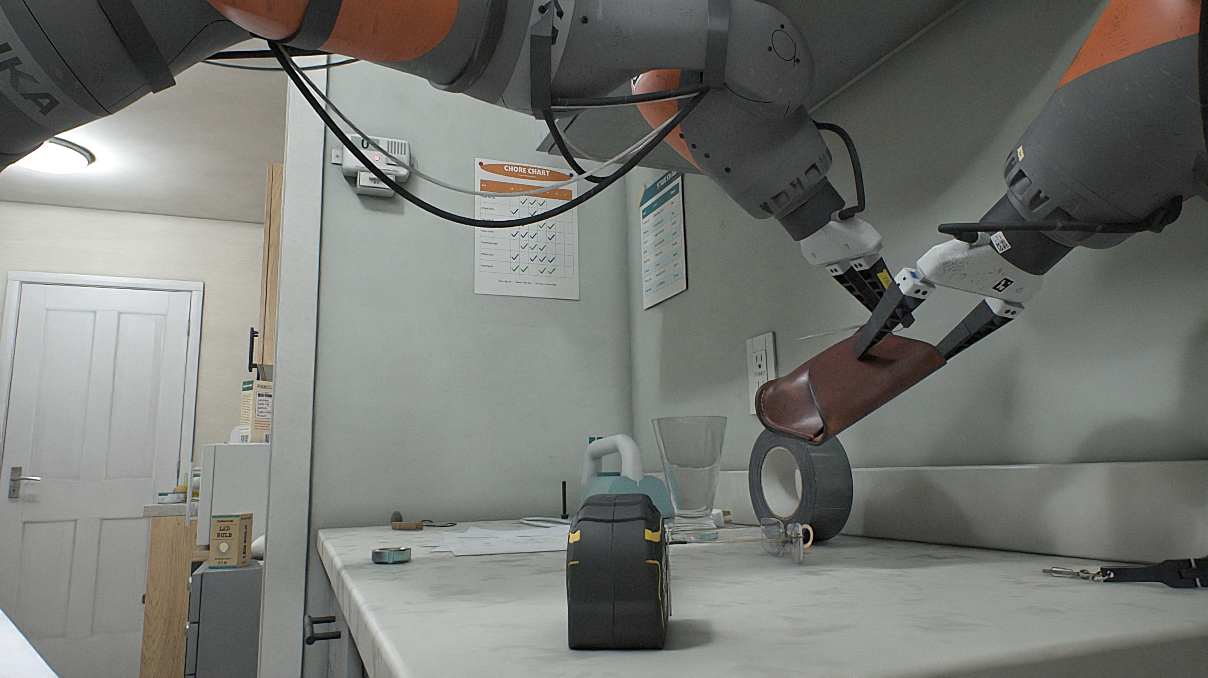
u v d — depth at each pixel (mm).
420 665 341
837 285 994
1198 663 378
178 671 2488
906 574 588
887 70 925
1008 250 555
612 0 632
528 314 1530
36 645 3723
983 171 788
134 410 4049
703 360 1312
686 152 746
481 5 587
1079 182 496
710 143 712
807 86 686
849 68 942
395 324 1431
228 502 2115
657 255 1488
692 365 1347
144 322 4137
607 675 316
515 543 912
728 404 1230
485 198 1538
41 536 3808
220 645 1586
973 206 798
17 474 3808
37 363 3924
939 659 329
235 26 627
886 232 915
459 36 590
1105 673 355
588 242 1607
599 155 1181
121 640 3851
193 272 4263
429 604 504
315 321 1366
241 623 1607
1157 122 452
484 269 1511
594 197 1631
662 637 360
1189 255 602
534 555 793
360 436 1373
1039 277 600
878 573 597
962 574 580
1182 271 606
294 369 1339
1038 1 737
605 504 389
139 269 4168
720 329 1263
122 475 3983
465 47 599
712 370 1282
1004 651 342
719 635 387
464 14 582
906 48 897
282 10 526
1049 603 452
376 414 1390
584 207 1618
